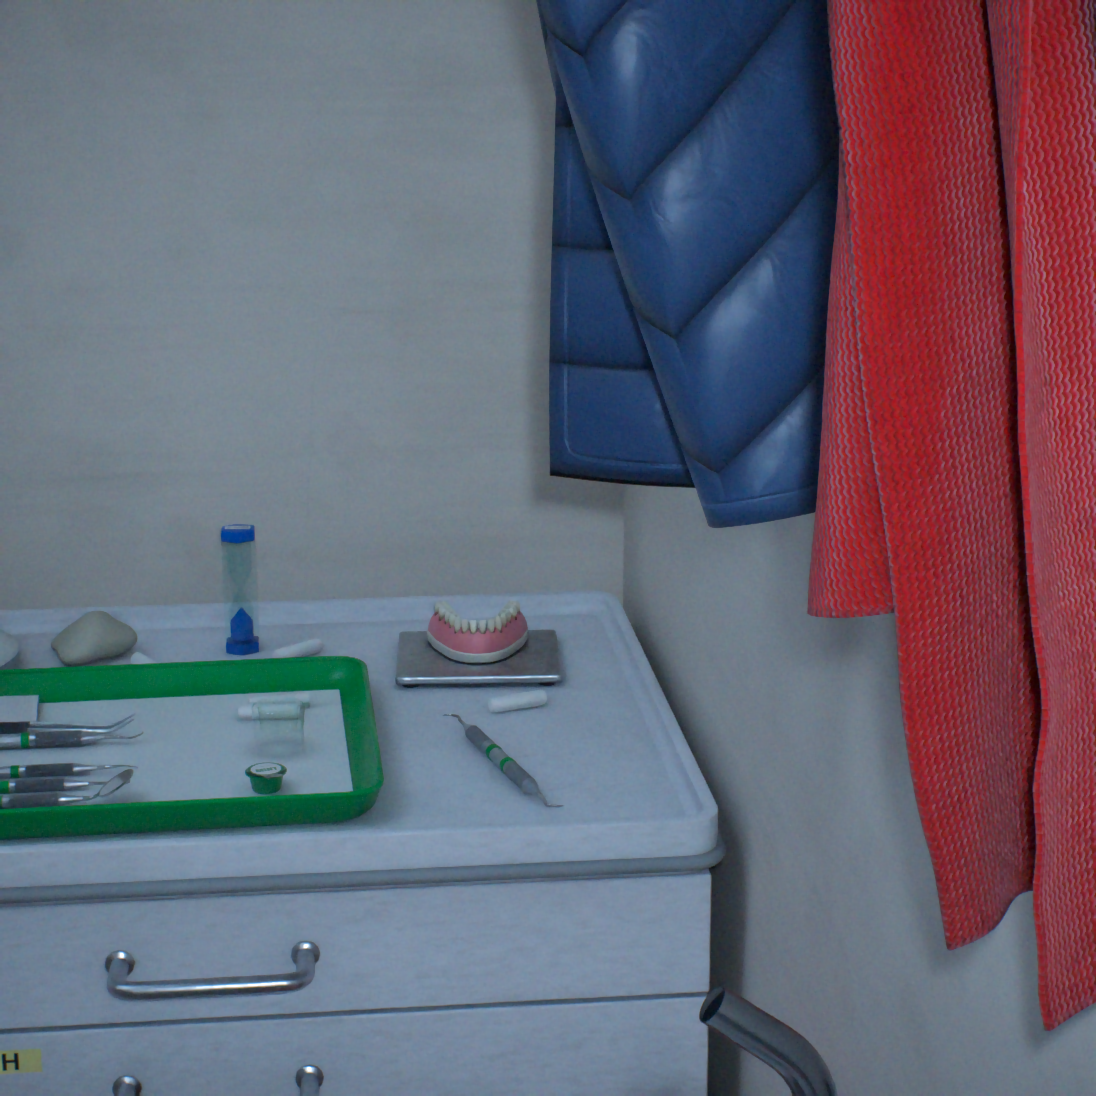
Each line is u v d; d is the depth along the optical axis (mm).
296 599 1687
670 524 1475
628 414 929
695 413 831
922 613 618
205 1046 1237
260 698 1420
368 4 1577
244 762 1337
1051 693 574
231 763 1335
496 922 1235
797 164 811
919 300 592
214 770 1324
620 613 1590
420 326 1642
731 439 830
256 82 1583
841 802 1013
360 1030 1244
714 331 817
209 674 1464
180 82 1577
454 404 1660
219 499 1661
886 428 603
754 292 814
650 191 801
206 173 1596
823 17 814
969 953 819
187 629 1603
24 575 1661
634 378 924
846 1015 1017
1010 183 533
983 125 586
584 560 1703
